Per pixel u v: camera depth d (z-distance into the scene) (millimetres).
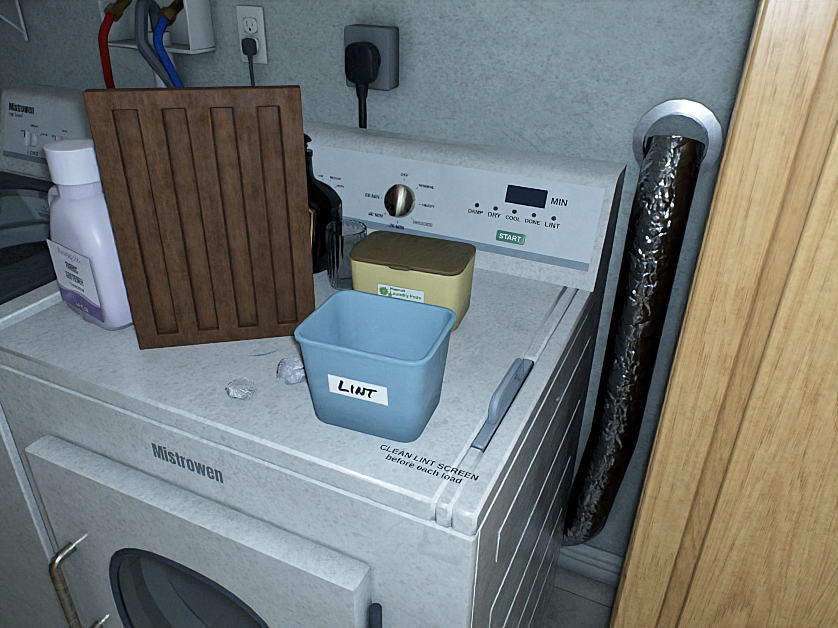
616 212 1126
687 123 1145
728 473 731
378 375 690
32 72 1772
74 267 906
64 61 1705
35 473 919
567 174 1074
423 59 1296
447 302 920
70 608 985
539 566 1235
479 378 851
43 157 1530
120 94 739
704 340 675
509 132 1286
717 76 1095
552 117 1239
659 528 802
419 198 1176
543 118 1247
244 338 918
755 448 705
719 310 655
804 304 620
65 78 1730
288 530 788
